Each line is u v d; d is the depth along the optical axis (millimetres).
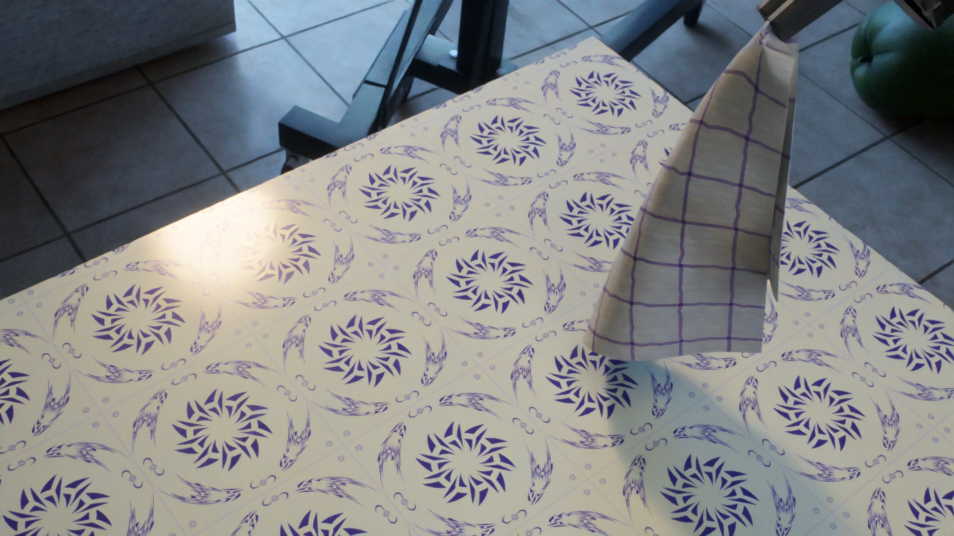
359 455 816
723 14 2625
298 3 2503
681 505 812
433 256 953
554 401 864
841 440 863
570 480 818
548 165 1041
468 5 2048
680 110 1112
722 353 910
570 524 794
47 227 1996
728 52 2524
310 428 828
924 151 2354
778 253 696
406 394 856
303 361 868
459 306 919
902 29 2253
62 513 765
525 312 921
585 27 2539
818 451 855
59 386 833
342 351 878
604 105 1107
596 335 818
